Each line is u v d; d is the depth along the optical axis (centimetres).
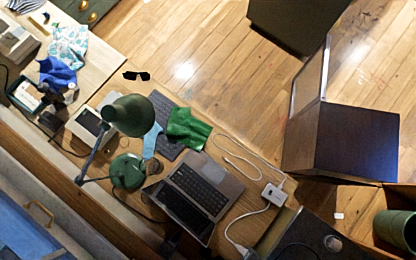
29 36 108.0
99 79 111.1
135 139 104.9
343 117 119.3
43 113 106.1
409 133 178.9
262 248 91.9
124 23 201.6
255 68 191.5
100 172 102.1
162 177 101.3
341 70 190.1
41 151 91.1
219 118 183.2
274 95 186.5
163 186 92.7
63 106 107.4
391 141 116.4
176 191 96.9
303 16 153.4
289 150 159.0
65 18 118.1
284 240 80.7
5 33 104.0
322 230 81.2
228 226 96.1
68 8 165.6
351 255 79.4
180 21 201.3
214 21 200.9
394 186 159.9
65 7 163.4
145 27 200.5
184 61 193.5
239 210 98.2
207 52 195.0
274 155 176.7
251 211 98.0
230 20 200.9
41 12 113.9
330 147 116.2
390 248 159.7
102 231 80.1
